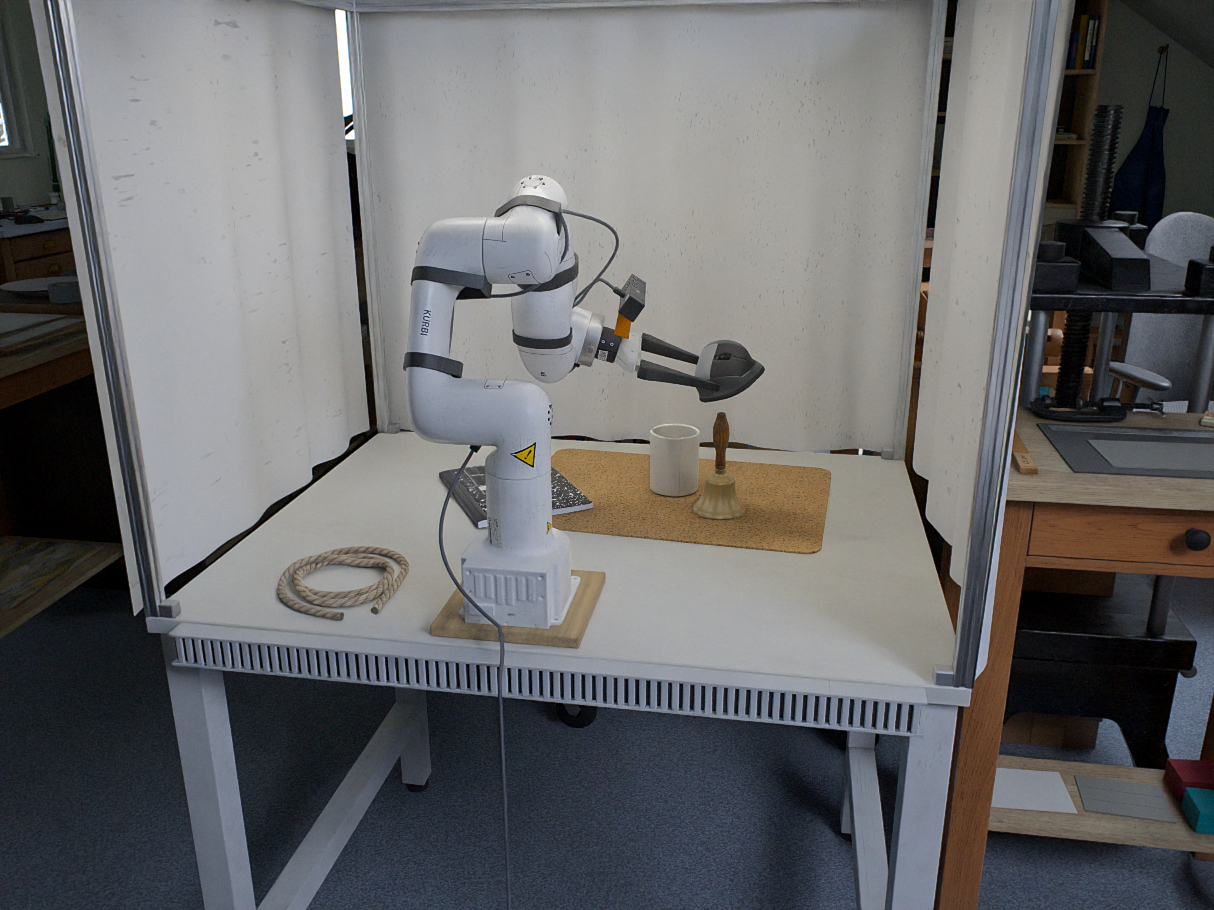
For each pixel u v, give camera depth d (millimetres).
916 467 1779
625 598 1334
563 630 1222
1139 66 5407
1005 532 1585
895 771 2286
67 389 2963
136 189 1278
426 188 1872
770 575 1397
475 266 1226
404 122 1836
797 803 2184
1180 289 1879
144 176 1290
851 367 1851
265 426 1622
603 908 1902
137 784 2257
